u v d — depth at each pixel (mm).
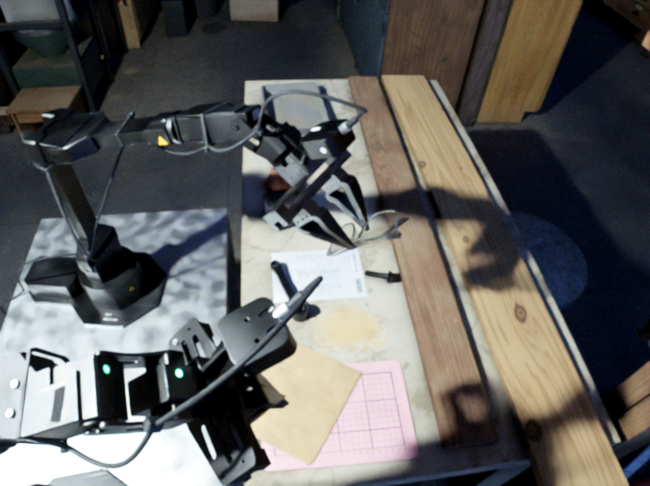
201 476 741
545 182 2537
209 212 1170
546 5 2344
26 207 2181
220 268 1051
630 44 4121
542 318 865
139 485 722
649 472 1470
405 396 763
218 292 1005
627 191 2537
